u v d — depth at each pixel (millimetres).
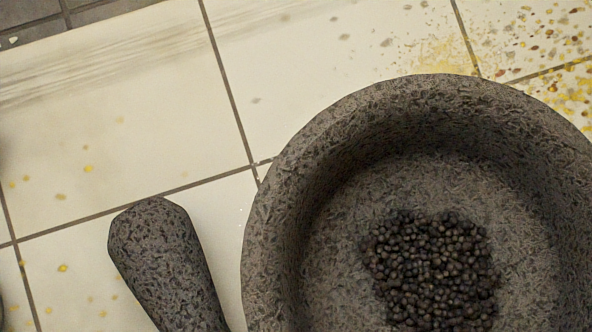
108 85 674
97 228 659
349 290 598
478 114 552
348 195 598
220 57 677
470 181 601
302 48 679
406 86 550
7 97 673
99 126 670
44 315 650
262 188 544
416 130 573
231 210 661
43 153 667
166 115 671
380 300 599
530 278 594
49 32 1572
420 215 600
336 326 589
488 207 602
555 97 674
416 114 554
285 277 550
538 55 679
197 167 666
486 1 684
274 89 674
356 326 593
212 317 617
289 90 674
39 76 675
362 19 682
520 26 681
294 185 542
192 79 675
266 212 537
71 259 656
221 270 655
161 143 668
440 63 677
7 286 653
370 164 594
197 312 613
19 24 1575
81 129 669
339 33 680
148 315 627
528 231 596
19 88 674
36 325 649
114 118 671
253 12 682
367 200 601
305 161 543
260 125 670
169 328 615
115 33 680
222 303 652
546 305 588
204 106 672
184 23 681
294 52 678
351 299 597
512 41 680
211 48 678
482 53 679
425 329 589
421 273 596
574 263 570
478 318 595
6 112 671
